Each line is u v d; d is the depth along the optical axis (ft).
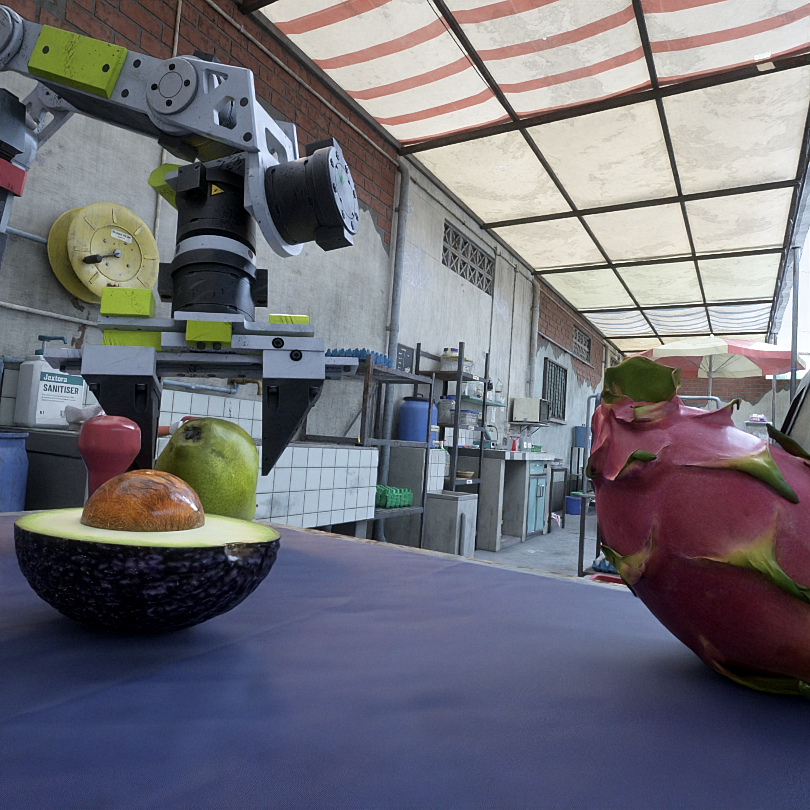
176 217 8.598
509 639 0.684
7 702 0.451
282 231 1.358
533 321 22.651
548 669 0.599
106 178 7.647
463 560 1.143
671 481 0.611
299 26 10.018
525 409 20.745
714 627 0.573
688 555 0.577
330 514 8.770
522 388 22.223
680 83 10.807
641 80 10.908
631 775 0.411
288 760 0.399
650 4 9.092
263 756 0.402
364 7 9.404
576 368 29.206
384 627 0.695
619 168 14.136
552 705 0.515
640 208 16.551
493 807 0.364
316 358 1.325
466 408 17.784
